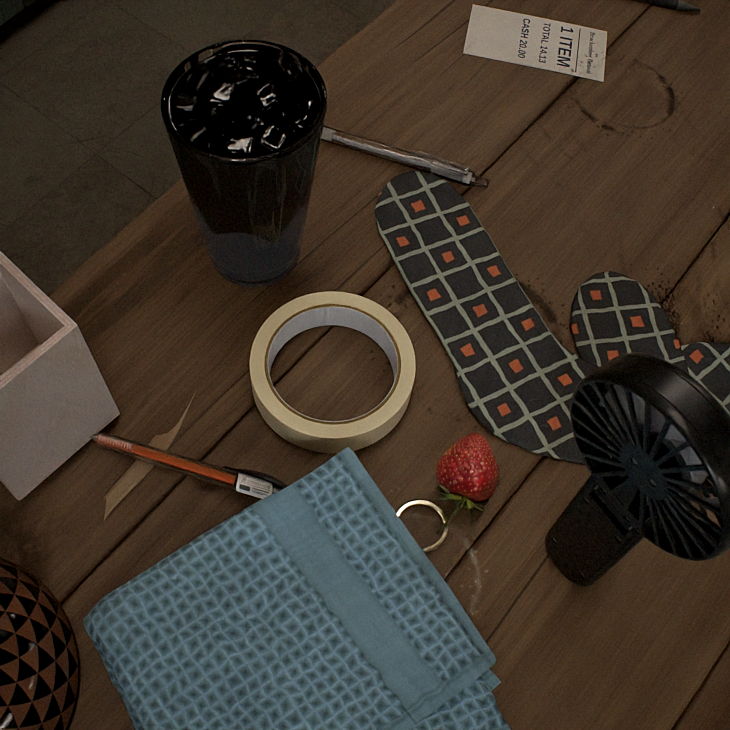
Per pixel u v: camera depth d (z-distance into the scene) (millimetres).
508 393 607
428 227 660
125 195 1776
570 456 591
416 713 498
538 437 594
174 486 573
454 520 571
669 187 694
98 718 506
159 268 636
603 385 446
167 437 583
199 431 587
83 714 506
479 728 503
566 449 593
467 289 640
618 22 770
